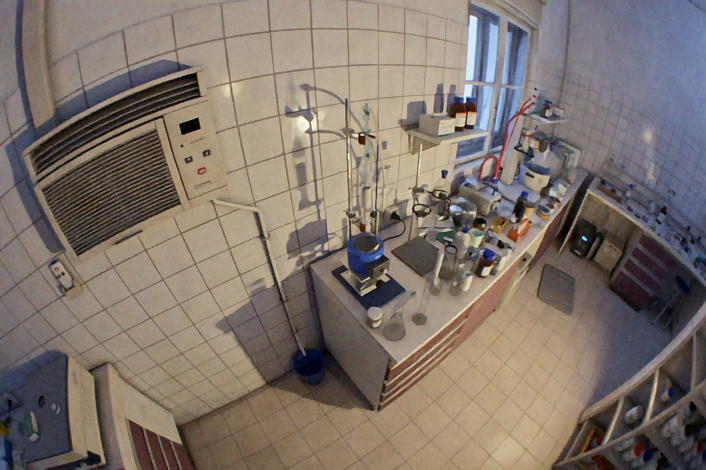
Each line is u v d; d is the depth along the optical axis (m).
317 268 1.298
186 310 1.025
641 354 1.435
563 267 2.437
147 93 0.487
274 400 1.619
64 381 0.533
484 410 1.480
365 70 0.922
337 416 1.540
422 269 1.255
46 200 0.387
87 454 0.425
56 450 0.322
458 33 1.038
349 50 0.835
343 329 1.300
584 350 1.662
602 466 0.759
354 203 1.294
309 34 0.721
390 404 1.590
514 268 1.586
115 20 0.347
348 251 1.091
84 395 0.612
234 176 0.873
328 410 1.573
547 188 1.769
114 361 0.876
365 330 1.053
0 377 0.371
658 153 1.433
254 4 0.562
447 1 0.891
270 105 0.806
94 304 0.721
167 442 0.976
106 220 0.545
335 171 1.125
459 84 1.254
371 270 1.053
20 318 0.471
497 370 1.693
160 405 1.190
